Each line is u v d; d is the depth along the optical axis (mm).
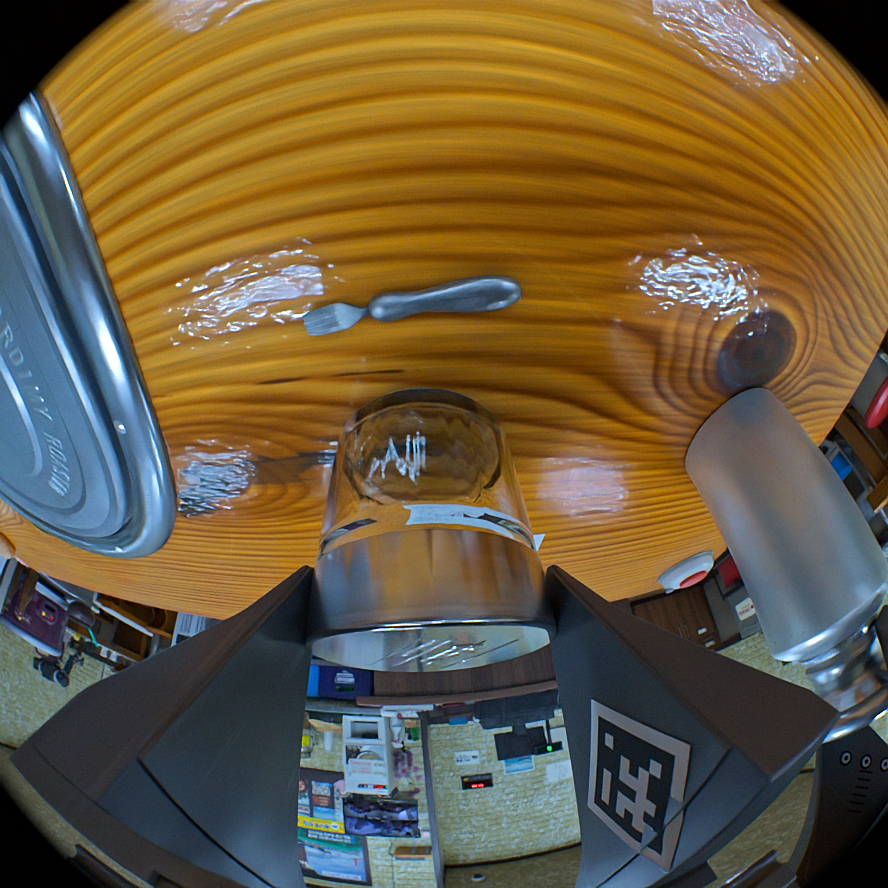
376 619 55
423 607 56
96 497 121
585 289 84
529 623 61
